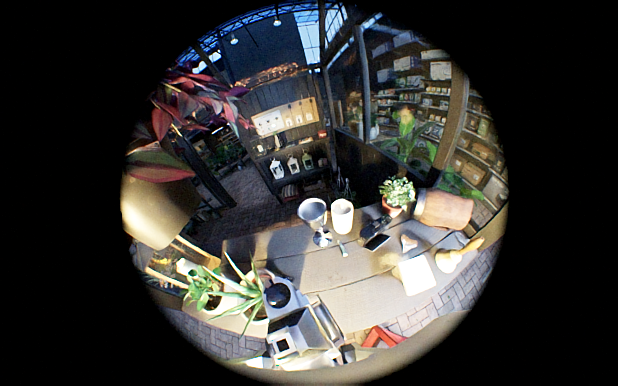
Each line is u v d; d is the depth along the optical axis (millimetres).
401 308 174
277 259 363
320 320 66
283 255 372
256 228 1735
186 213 120
